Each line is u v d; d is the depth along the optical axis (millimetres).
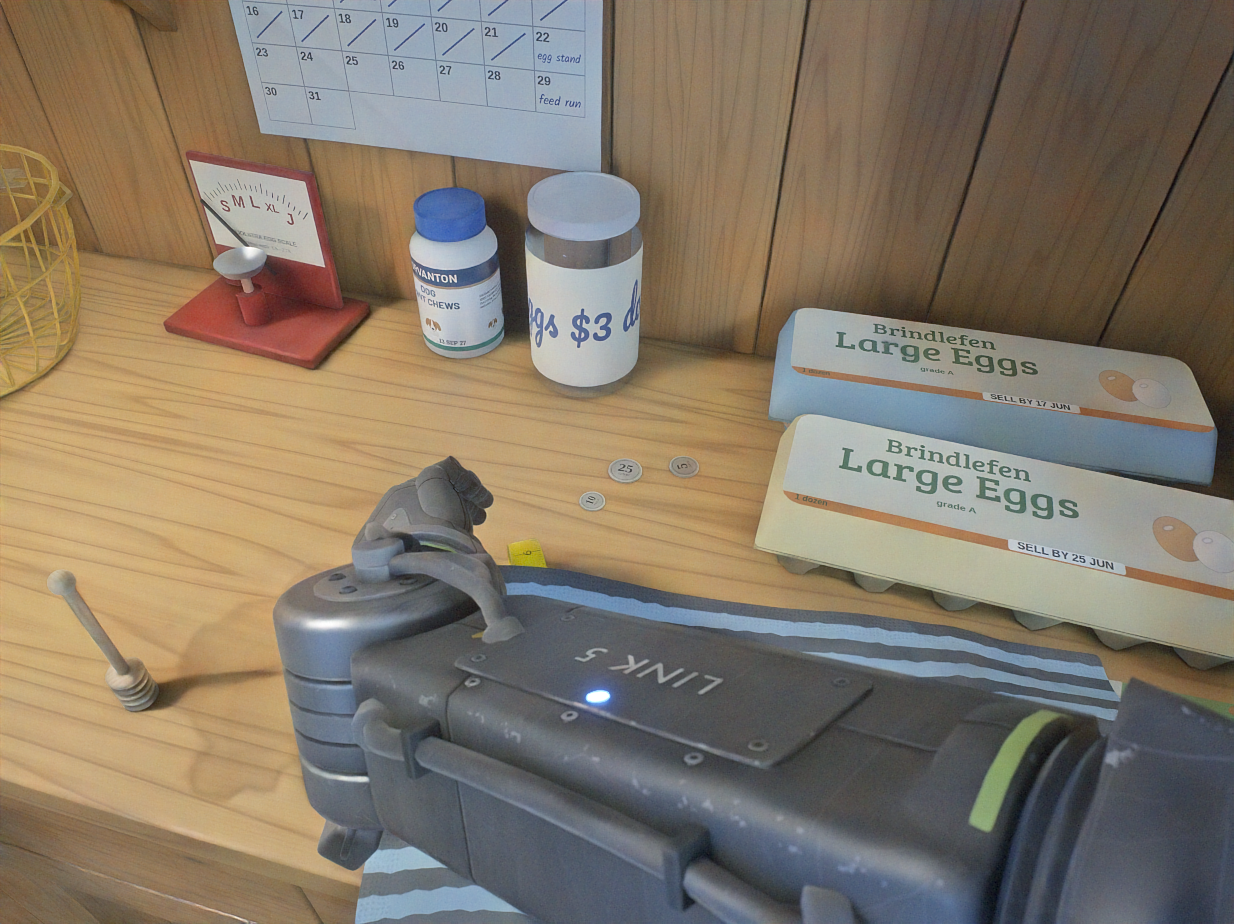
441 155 678
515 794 173
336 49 629
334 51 631
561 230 588
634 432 658
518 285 744
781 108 591
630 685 190
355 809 248
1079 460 585
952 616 539
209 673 502
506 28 590
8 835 588
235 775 457
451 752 190
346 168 706
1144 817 117
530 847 187
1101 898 113
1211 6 489
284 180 671
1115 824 118
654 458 638
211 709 485
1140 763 125
